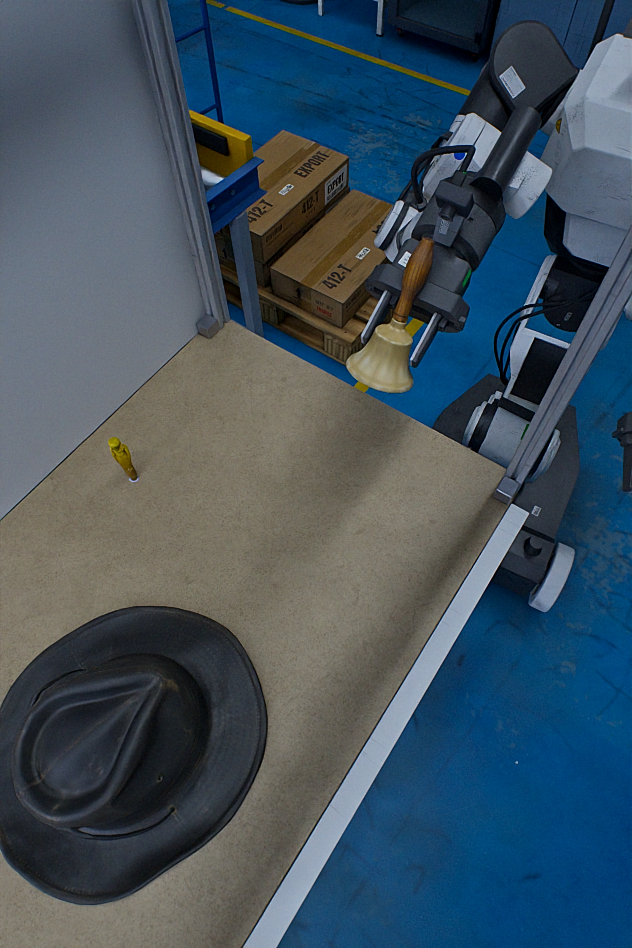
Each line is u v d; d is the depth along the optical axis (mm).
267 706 782
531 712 1625
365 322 2181
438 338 2298
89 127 716
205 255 967
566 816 1502
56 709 672
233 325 1117
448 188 599
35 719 662
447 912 1408
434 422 2104
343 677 799
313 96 3149
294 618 839
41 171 693
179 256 962
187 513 924
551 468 1810
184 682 730
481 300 2396
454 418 1906
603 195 886
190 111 1523
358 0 3674
